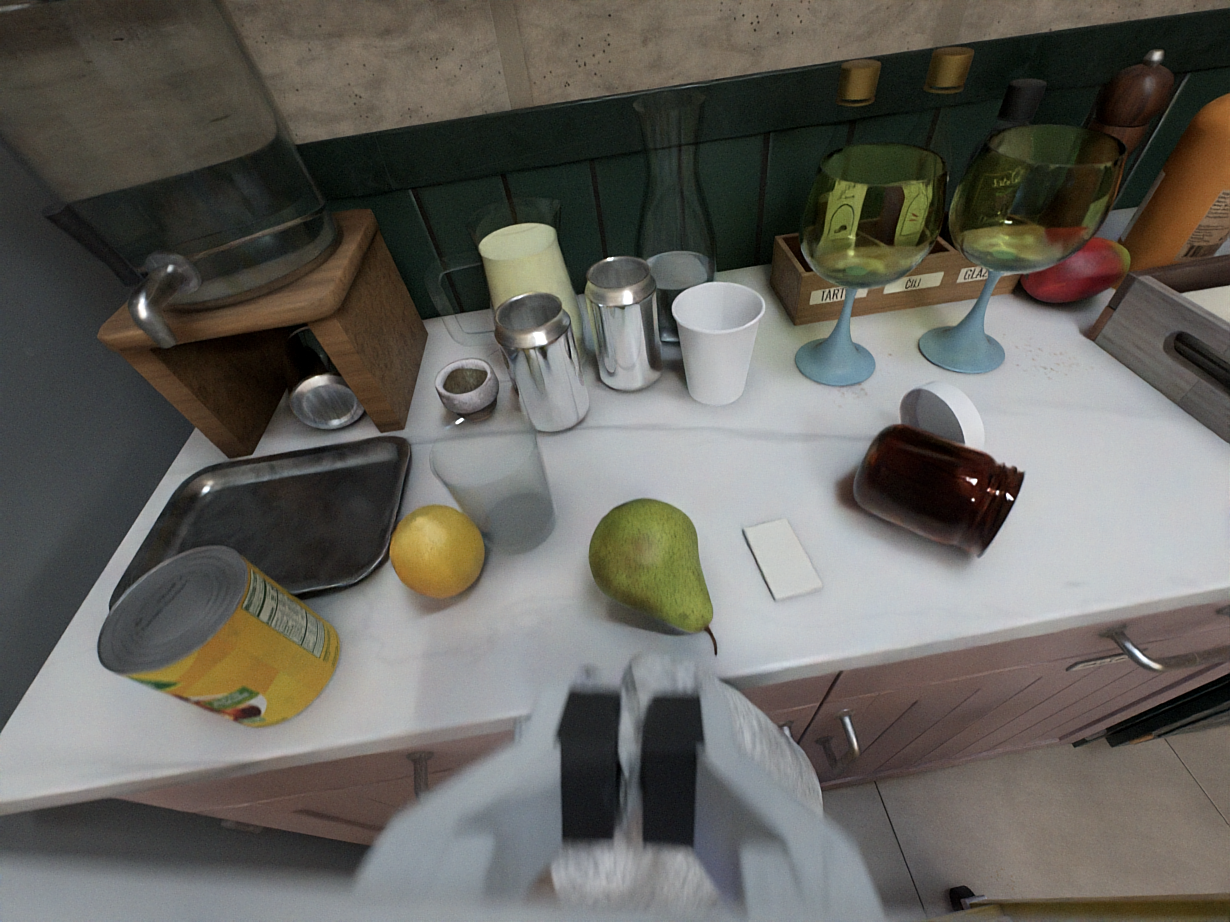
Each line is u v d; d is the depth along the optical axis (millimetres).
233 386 494
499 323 437
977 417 360
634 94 503
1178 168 469
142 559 410
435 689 332
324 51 454
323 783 445
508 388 535
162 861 468
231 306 399
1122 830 927
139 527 454
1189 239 484
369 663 349
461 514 353
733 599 354
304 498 457
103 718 340
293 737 321
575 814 78
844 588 352
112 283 515
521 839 70
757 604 350
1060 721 777
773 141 559
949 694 544
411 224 571
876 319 554
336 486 463
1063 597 332
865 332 540
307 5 430
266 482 475
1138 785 969
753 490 415
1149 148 620
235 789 424
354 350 435
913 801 989
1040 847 924
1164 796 953
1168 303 423
